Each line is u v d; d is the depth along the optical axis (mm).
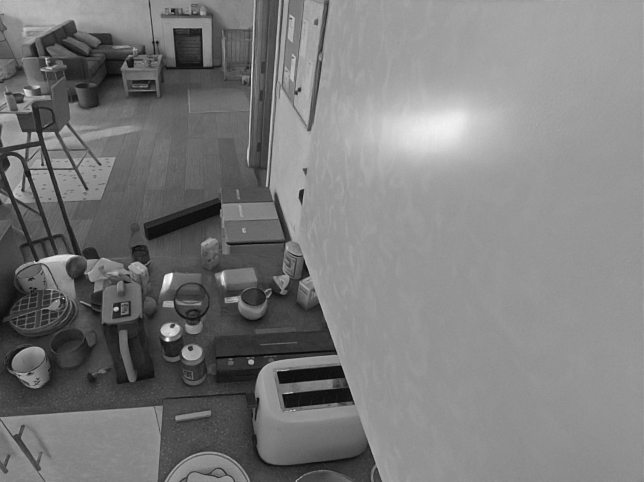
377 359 386
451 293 263
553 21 179
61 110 3434
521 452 209
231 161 4244
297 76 1886
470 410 249
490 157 222
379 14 351
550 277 186
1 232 1289
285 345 1071
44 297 1244
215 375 1066
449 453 273
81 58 5467
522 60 197
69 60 5463
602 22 157
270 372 856
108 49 6835
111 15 7042
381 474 397
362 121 398
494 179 220
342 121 455
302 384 833
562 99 176
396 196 334
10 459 1151
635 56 146
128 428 1095
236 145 4595
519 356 207
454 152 254
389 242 350
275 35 3316
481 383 237
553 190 183
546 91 184
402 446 341
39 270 1308
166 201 3552
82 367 1081
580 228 170
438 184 273
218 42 7462
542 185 189
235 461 870
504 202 213
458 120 249
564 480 183
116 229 3188
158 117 5323
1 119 5182
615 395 159
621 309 155
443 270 271
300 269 1360
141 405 1023
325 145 523
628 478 155
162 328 1053
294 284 1361
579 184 170
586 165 166
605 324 161
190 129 4983
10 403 993
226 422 961
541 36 186
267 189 2651
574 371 176
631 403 153
